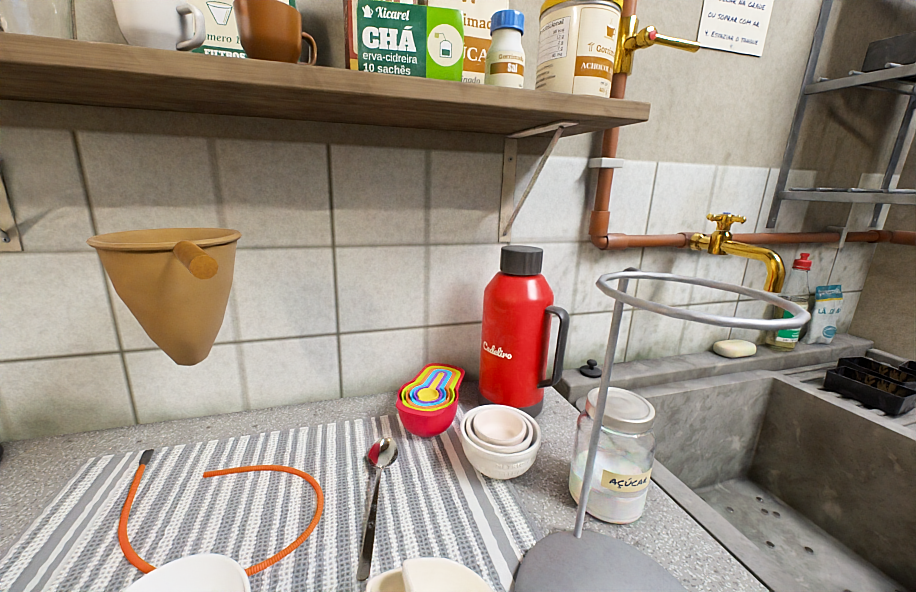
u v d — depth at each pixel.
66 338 0.510
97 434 0.539
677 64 0.665
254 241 0.545
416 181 0.588
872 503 0.675
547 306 0.552
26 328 0.494
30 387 0.513
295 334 0.597
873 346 0.975
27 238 0.470
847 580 0.651
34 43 0.285
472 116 0.453
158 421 0.572
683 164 0.724
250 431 0.554
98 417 0.547
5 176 0.449
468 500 0.440
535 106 0.409
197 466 0.481
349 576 0.352
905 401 0.693
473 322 0.683
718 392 0.786
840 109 0.802
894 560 0.649
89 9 0.432
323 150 0.540
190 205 0.511
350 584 0.345
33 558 0.360
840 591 0.632
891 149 0.881
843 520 0.713
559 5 0.440
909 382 0.747
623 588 0.343
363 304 0.616
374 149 0.559
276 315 0.581
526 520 0.416
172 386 0.565
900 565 0.642
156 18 0.330
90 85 0.349
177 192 0.503
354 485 0.457
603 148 0.643
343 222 0.573
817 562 0.681
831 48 0.753
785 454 0.804
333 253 0.581
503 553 0.378
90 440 0.526
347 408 0.617
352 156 0.553
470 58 0.497
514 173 0.626
